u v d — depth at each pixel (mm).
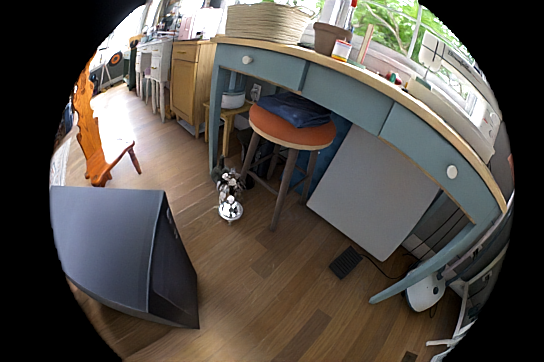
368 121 420
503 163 347
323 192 984
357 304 711
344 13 624
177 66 961
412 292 688
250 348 511
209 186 1002
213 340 498
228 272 716
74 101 312
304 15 424
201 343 474
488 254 524
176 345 429
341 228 967
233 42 492
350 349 547
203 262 715
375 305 713
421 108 293
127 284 187
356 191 900
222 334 527
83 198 239
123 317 402
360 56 476
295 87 478
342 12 625
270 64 481
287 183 734
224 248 786
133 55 1456
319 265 828
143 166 976
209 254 748
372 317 666
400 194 790
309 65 434
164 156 1078
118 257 209
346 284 779
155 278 238
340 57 366
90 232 206
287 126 591
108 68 1800
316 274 793
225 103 994
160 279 260
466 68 230
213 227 842
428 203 716
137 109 1462
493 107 204
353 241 960
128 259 215
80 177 734
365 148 839
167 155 1090
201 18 735
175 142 1196
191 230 800
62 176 631
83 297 313
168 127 1310
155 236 267
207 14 736
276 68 478
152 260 239
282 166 1251
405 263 913
